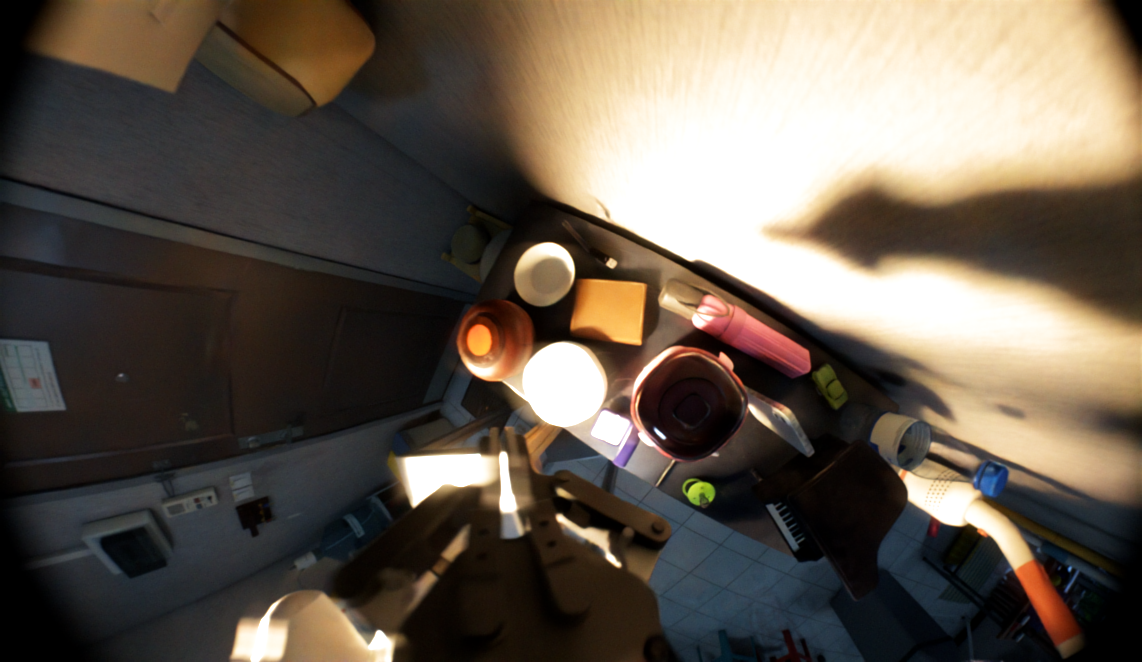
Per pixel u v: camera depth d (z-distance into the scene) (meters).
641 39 0.083
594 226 0.374
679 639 0.846
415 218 0.767
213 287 0.267
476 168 0.445
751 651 0.663
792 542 0.177
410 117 0.306
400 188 0.655
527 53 0.119
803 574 0.720
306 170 0.383
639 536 0.070
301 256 0.464
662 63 0.091
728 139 0.116
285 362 0.515
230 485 0.333
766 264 0.215
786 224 0.147
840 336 0.223
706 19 0.059
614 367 0.344
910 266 0.083
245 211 0.289
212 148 0.166
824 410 0.246
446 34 0.116
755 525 0.251
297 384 0.573
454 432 0.638
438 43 0.127
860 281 0.132
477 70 0.152
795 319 0.277
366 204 0.582
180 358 0.204
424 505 0.068
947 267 0.059
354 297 0.688
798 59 0.052
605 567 0.057
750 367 0.288
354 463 0.948
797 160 0.096
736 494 0.270
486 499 0.079
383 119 0.360
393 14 0.097
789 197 0.123
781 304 0.269
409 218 0.745
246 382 0.397
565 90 0.144
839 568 0.099
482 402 1.414
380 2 0.084
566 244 0.385
